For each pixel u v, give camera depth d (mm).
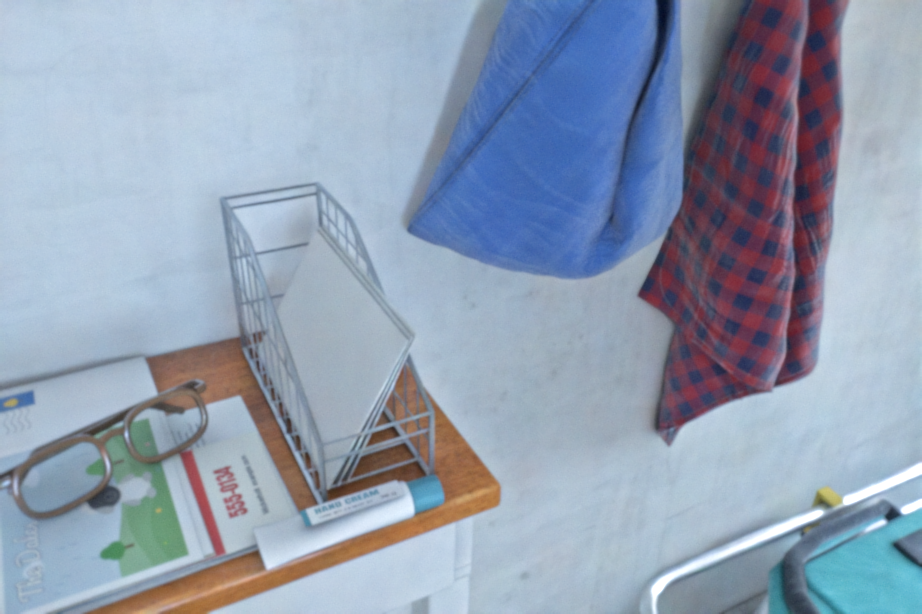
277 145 597
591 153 591
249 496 491
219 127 571
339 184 636
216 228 605
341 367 521
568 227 624
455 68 636
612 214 658
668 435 999
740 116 714
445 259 719
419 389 492
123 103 534
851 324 1092
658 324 901
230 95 564
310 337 564
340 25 577
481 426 844
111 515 470
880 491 1217
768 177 717
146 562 441
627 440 976
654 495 1062
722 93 729
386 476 515
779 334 779
